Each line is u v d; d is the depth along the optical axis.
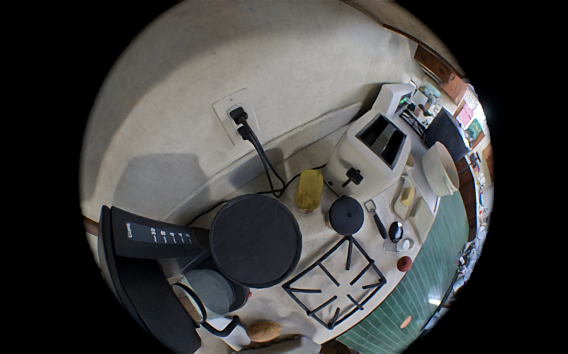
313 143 0.437
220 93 0.150
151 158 0.134
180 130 0.149
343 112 0.381
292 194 0.362
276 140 0.321
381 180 0.185
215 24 0.050
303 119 0.331
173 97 0.102
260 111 0.230
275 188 0.372
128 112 0.053
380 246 0.277
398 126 0.232
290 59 0.159
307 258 0.286
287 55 0.149
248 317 0.202
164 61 0.051
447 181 0.203
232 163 0.302
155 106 0.088
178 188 0.231
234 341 0.129
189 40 0.051
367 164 0.194
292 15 0.075
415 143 0.454
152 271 0.067
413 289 0.249
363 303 0.189
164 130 0.126
